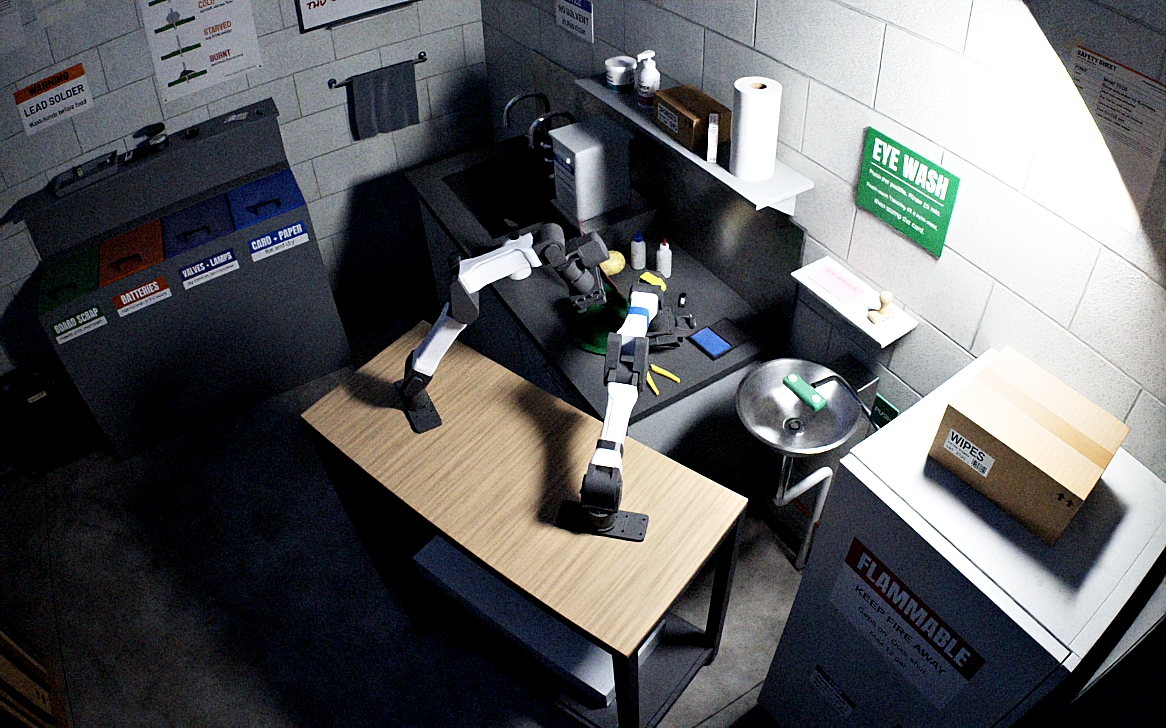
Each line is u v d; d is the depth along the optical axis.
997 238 1.419
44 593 2.136
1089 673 1.024
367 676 2.134
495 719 2.055
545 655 2.006
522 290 2.298
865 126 1.627
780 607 2.394
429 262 3.805
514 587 1.528
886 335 1.661
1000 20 1.225
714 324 2.176
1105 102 1.100
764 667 2.215
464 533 1.598
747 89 1.720
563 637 2.056
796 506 2.369
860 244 1.780
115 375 2.550
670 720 2.072
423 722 2.024
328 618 2.292
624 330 1.714
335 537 2.565
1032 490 1.116
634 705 1.607
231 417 3.000
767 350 2.120
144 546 2.415
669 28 2.113
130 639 2.079
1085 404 1.193
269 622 2.247
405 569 2.321
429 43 3.179
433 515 1.632
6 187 2.234
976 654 1.123
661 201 2.477
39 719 1.588
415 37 3.123
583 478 1.572
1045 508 1.104
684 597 2.434
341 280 3.541
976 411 1.194
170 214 2.713
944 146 1.456
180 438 2.878
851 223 1.781
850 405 1.826
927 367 1.719
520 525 1.621
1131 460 1.251
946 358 1.655
